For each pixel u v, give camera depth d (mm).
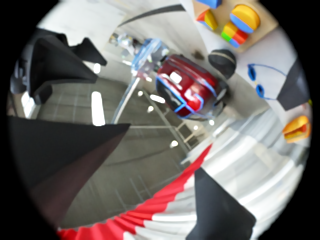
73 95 5130
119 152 5112
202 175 71
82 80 70
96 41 1552
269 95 142
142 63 3139
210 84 1621
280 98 51
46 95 75
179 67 2010
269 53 55
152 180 5005
